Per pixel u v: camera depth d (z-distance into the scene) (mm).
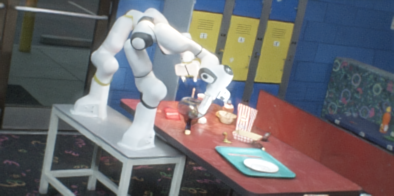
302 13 6370
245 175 3619
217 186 5570
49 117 5978
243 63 6204
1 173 4962
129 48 3828
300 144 4773
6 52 5629
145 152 3932
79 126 4224
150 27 3773
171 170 5716
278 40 6322
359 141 4328
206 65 3828
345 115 6886
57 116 4489
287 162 3979
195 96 6053
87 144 5923
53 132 4507
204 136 4149
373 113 6853
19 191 4727
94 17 5836
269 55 6321
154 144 4102
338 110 7250
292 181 3676
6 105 5767
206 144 4004
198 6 5804
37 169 5166
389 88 6701
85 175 4754
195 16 5818
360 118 6889
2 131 5797
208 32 5927
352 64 7120
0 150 5389
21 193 4702
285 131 4908
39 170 5155
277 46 6336
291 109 4866
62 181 5041
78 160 5515
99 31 5976
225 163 3743
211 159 3761
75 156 5588
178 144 3949
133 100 4623
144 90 3933
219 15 5932
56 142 5818
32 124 5920
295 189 3564
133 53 3835
